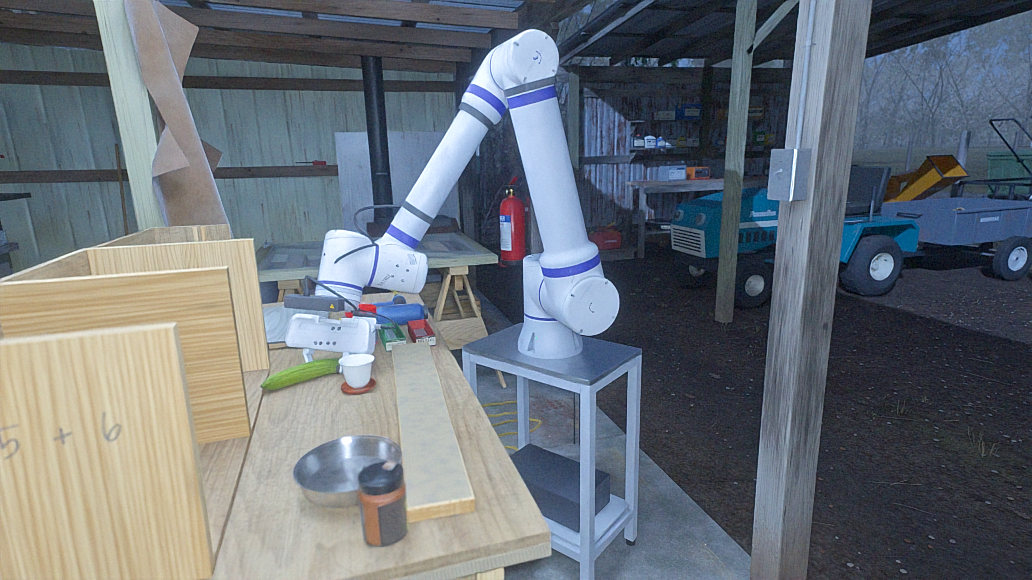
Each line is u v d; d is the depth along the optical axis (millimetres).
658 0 4384
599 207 6862
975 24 5761
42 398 561
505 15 3129
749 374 3191
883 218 4758
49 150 4180
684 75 6790
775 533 1487
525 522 726
